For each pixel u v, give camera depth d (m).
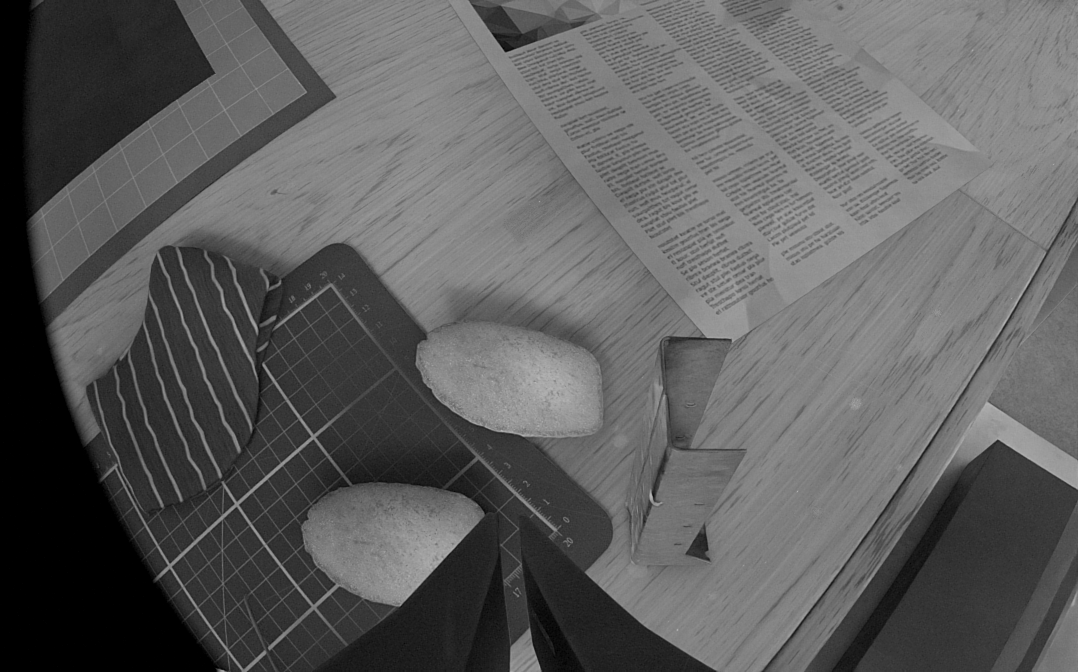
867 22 0.518
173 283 0.210
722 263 0.348
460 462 0.238
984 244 0.411
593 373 0.276
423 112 0.344
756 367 0.317
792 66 0.461
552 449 0.259
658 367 0.170
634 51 0.425
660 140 0.387
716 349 0.178
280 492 0.193
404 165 0.319
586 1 0.441
